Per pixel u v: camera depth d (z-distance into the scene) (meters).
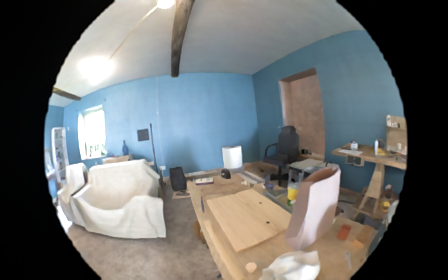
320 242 0.300
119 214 1.059
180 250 1.116
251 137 4.064
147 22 1.000
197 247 1.184
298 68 2.248
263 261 0.301
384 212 0.439
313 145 2.703
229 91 3.704
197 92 3.418
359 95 1.185
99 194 1.253
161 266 0.834
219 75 3.559
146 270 0.718
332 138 1.870
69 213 0.671
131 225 1.122
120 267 0.597
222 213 0.588
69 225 0.581
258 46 2.141
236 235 0.432
